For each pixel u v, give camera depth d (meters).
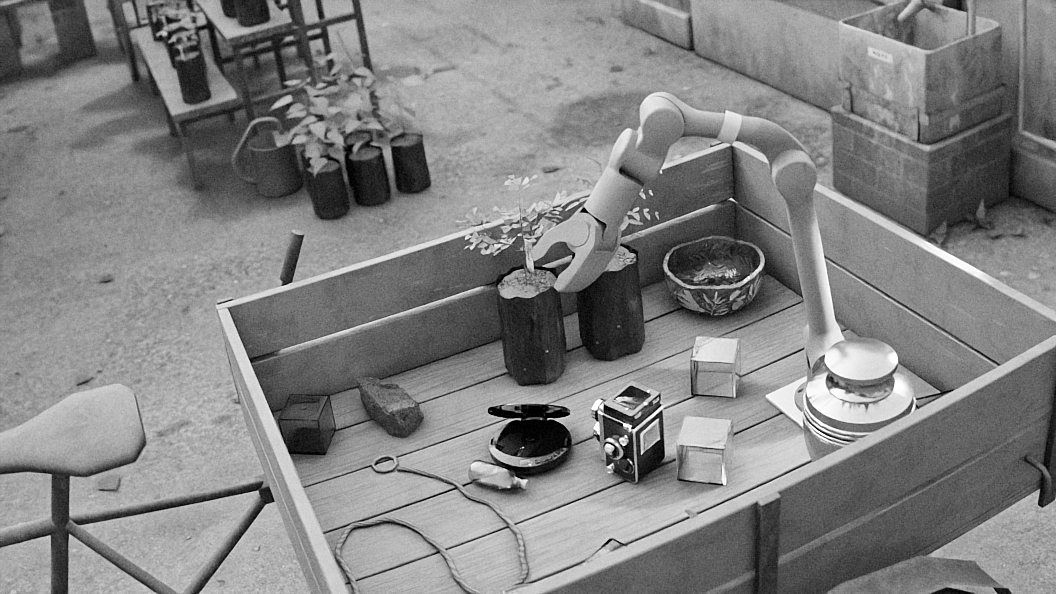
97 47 7.144
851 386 1.385
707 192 2.151
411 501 1.705
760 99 4.258
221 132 5.203
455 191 4.095
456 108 4.897
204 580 1.767
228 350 1.932
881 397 1.368
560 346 1.924
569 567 1.486
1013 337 1.434
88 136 5.515
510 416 1.826
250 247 3.988
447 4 6.518
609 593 1.176
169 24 5.131
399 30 6.203
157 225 4.330
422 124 4.112
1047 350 1.292
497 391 1.946
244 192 4.480
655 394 1.616
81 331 3.616
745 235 2.164
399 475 1.775
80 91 6.290
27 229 4.531
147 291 3.808
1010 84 3.055
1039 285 2.632
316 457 1.869
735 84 4.465
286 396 2.021
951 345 1.580
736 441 1.652
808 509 1.230
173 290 3.780
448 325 2.069
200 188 4.603
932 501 1.295
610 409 1.616
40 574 2.468
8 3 6.709
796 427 1.643
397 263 2.014
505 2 6.309
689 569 1.200
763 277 2.090
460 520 1.636
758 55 4.387
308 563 1.453
